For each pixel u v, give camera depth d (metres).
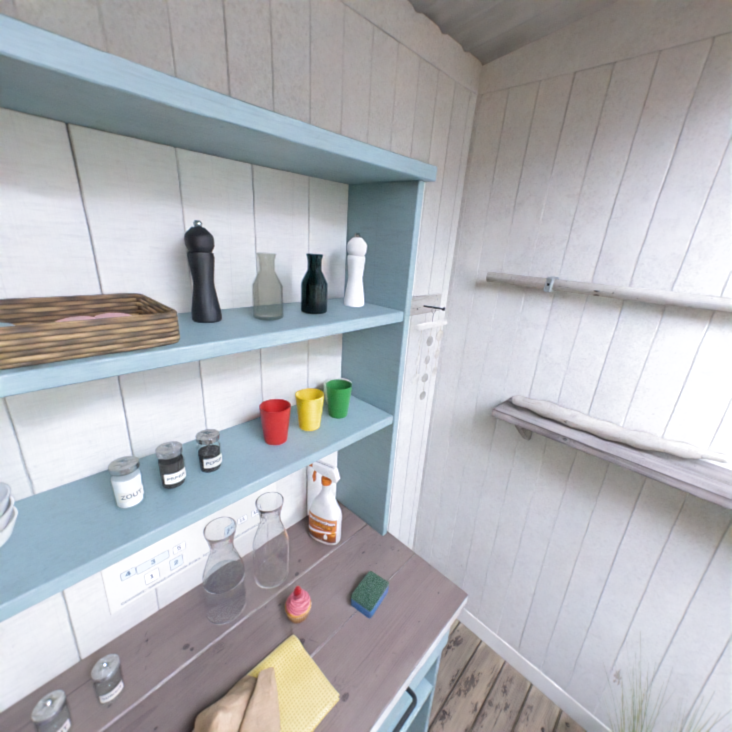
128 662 0.793
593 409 1.210
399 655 0.833
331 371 1.098
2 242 0.532
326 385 0.944
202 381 0.807
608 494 1.234
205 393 0.819
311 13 0.776
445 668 1.636
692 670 1.179
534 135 1.168
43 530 0.572
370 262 0.946
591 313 1.156
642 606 1.237
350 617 0.907
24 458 0.621
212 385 0.826
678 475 0.963
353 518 1.213
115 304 0.623
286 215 0.841
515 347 1.349
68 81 0.377
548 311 1.243
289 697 0.744
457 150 1.271
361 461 1.146
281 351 0.940
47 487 0.655
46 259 0.569
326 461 1.203
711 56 0.889
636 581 1.233
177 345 0.536
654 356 1.070
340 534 1.113
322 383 1.084
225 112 0.463
